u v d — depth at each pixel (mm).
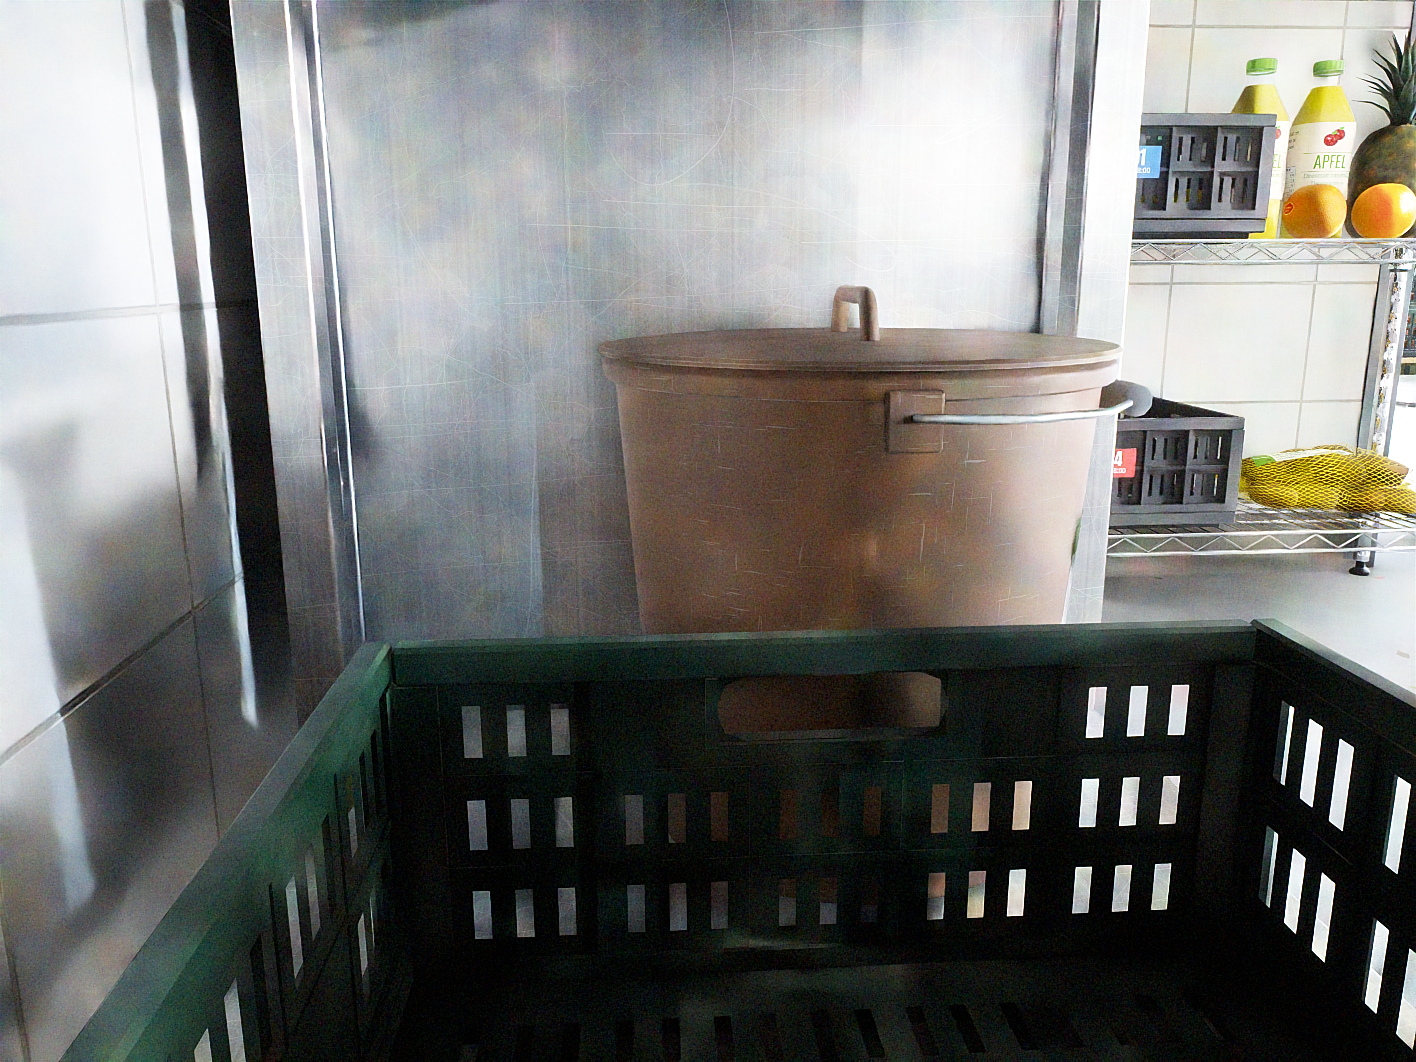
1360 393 1905
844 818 487
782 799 560
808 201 794
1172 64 1762
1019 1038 472
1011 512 522
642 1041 454
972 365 481
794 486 509
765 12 763
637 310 803
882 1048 466
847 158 789
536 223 785
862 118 783
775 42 768
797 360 485
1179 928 511
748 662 465
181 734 719
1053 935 506
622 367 556
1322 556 1966
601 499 833
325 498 752
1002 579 532
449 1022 466
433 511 826
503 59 759
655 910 491
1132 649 475
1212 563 1953
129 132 661
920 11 770
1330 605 1755
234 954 287
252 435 864
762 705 550
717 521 534
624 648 460
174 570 713
